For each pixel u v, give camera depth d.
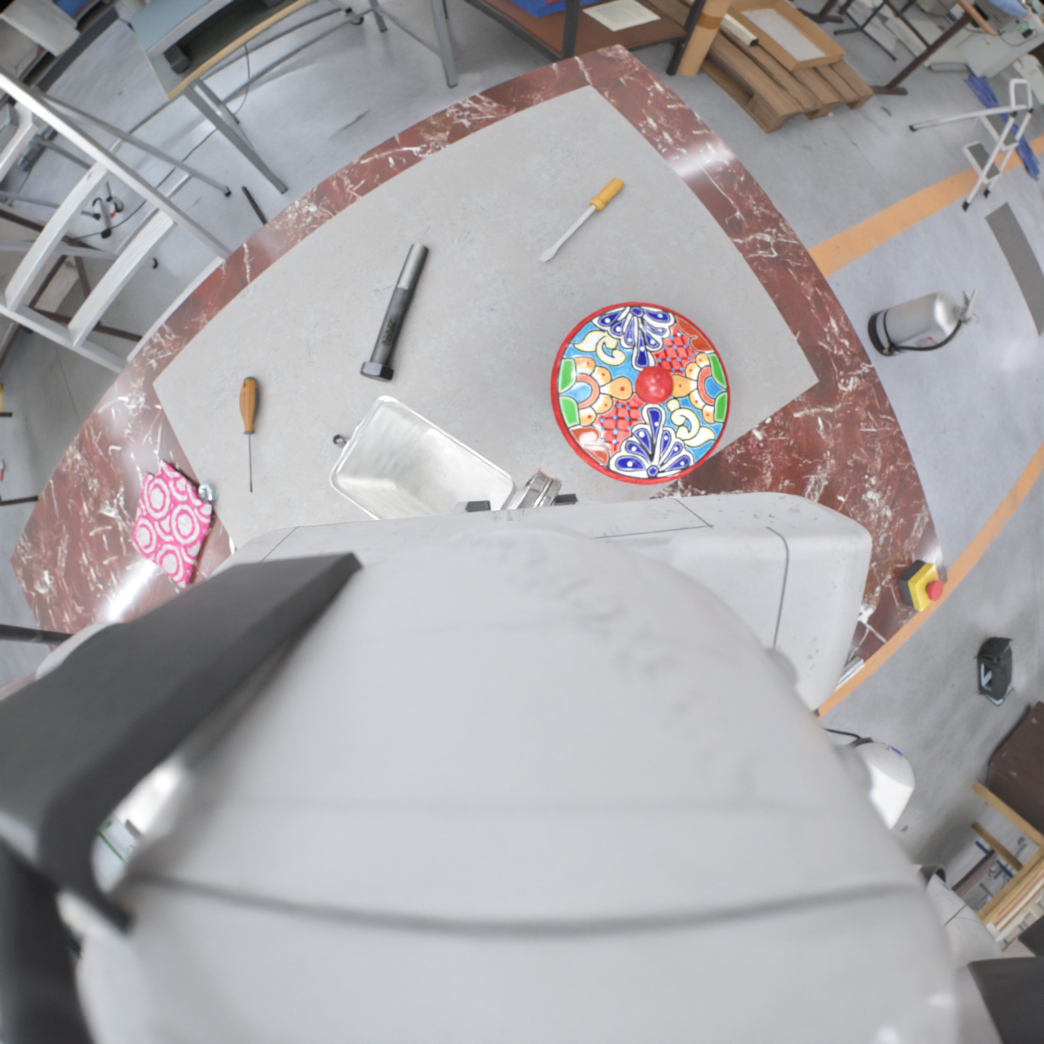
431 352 0.652
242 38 0.537
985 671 1.577
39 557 0.698
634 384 0.565
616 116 0.584
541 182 0.609
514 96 0.578
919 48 0.944
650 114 0.583
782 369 0.654
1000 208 1.198
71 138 0.345
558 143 0.596
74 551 0.696
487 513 0.153
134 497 0.681
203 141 1.203
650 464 0.591
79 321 0.716
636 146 0.595
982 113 0.712
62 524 0.687
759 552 0.088
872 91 1.024
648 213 0.617
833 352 0.649
